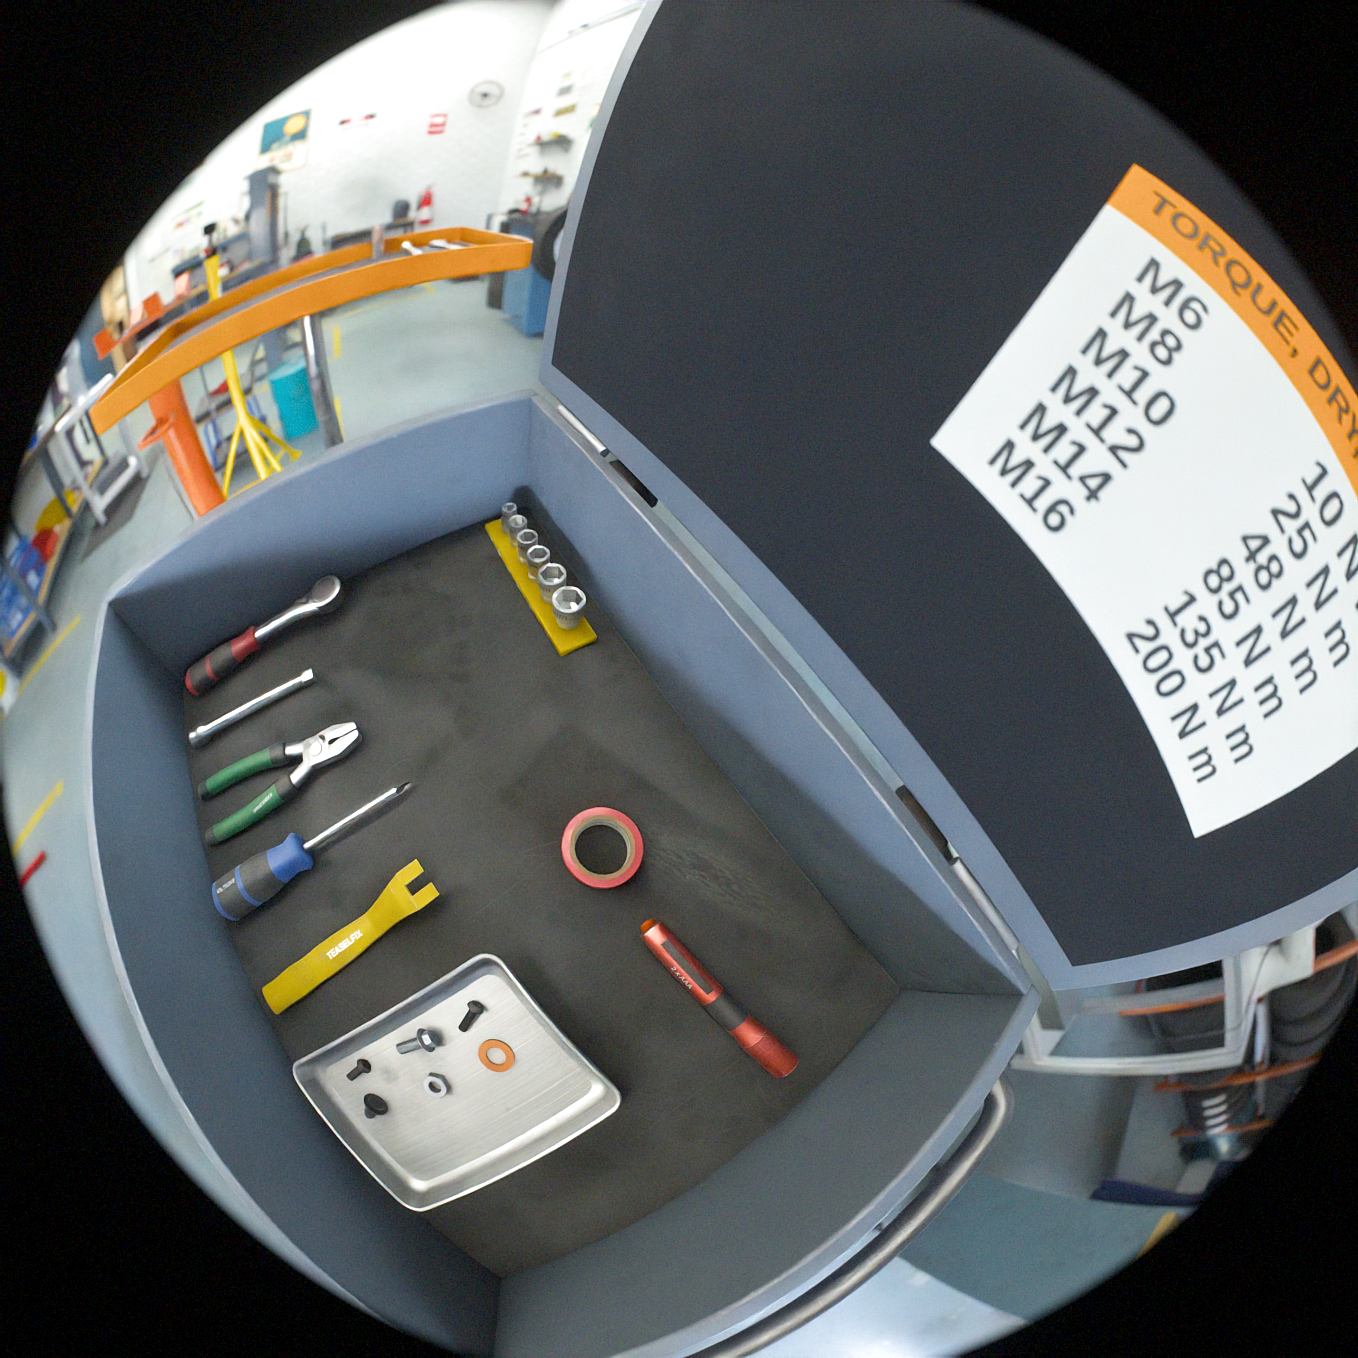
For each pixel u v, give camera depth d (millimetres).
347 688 278
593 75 1020
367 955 194
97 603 540
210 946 119
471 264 277
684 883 292
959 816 200
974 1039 177
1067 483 105
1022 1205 301
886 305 118
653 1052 223
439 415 279
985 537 138
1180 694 94
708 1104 208
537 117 1578
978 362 107
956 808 200
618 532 306
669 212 150
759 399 184
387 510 307
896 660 194
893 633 190
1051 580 124
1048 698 141
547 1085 183
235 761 210
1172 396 60
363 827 237
